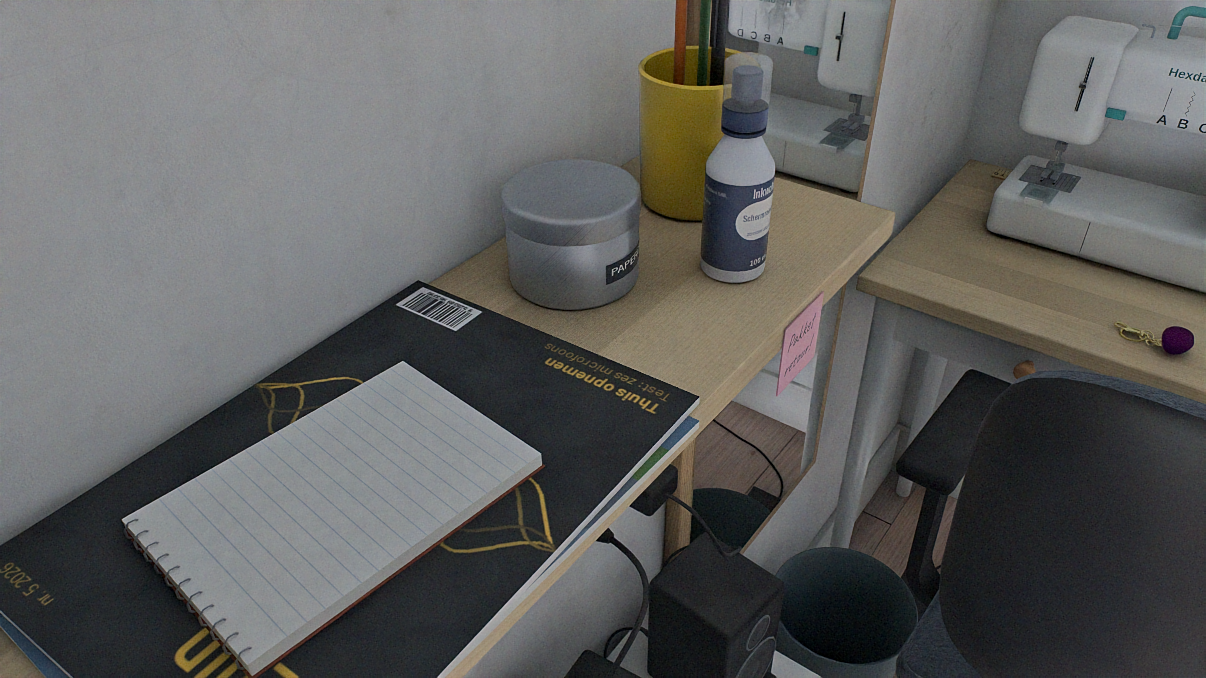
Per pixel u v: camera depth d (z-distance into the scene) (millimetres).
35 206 356
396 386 447
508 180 533
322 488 391
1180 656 717
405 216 522
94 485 420
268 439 417
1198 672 715
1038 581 787
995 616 852
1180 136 1326
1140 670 753
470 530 381
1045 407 692
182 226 410
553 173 542
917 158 1330
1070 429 680
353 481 394
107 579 363
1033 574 787
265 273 456
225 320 447
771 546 1433
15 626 349
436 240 550
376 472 399
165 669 330
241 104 412
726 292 542
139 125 378
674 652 883
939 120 1354
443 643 337
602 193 520
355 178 482
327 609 341
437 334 496
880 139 1163
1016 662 860
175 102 387
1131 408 643
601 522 395
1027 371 1143
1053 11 1346
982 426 771
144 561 370
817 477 1516
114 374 408
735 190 511
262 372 477
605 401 448
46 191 357
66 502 412
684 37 566
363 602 352
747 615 825
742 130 497
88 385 400
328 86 447
